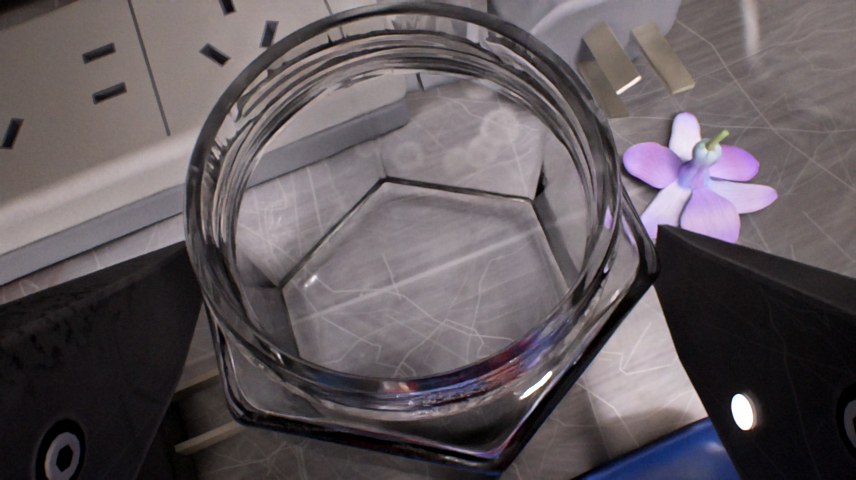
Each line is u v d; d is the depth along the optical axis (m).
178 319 0.100
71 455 0.075
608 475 0.144
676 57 0.167
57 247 0.168
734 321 0.086
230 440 0.158
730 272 0.086
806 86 0.185
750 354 0.083
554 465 0.152
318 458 0.155
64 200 0.153
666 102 0.185
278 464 0.155
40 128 0.157
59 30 0.168
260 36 0.163
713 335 0.091
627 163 0.174
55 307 0.075
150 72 0.161
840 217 0.170
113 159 0.153
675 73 0.166
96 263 0.176
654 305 0.164
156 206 0.170
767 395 0.080
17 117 0.159
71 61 0.164
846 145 0.177
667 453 0.148
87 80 0.161
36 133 0.157
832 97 0.183
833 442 0.070
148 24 0.167
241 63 0.161
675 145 0.178
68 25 0.168
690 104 0.184
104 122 0.157
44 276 0.176
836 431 0.069
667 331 0.162
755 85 0.186
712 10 0.196
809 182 0.174
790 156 0.177
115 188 0.156
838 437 0.069
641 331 0.162
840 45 0.189
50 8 0.210
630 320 0.163
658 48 0.169
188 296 0.104
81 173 0.152
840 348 0.067
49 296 0.079
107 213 0.166
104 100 0.159
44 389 0.071
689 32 0.193
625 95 0.187
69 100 0.160
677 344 0.102
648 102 0.185
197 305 0.108
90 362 0.079
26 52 0.166
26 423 0.069
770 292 0.078
